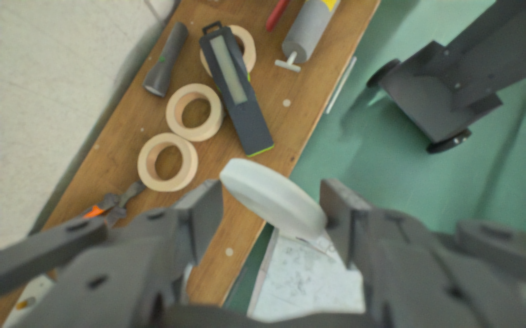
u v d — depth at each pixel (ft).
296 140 1.195
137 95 1.406
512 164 3.276
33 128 1.175
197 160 1.264
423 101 3.237
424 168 3.452
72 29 1.126
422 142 3.523
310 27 1.100
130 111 1.393
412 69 3.342
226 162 1.235
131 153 1.339
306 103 1.223
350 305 1.126
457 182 3.347
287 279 1.193
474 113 3.101
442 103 3.191
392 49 3.863
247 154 1.127
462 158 3.394
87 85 1.324
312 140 3.802
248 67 1.269
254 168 0.233
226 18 1.403
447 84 3.183
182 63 1.395
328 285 1.157
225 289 1.118
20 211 1.316
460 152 3.413
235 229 1.163
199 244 0.221
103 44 1.297
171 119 1.247
